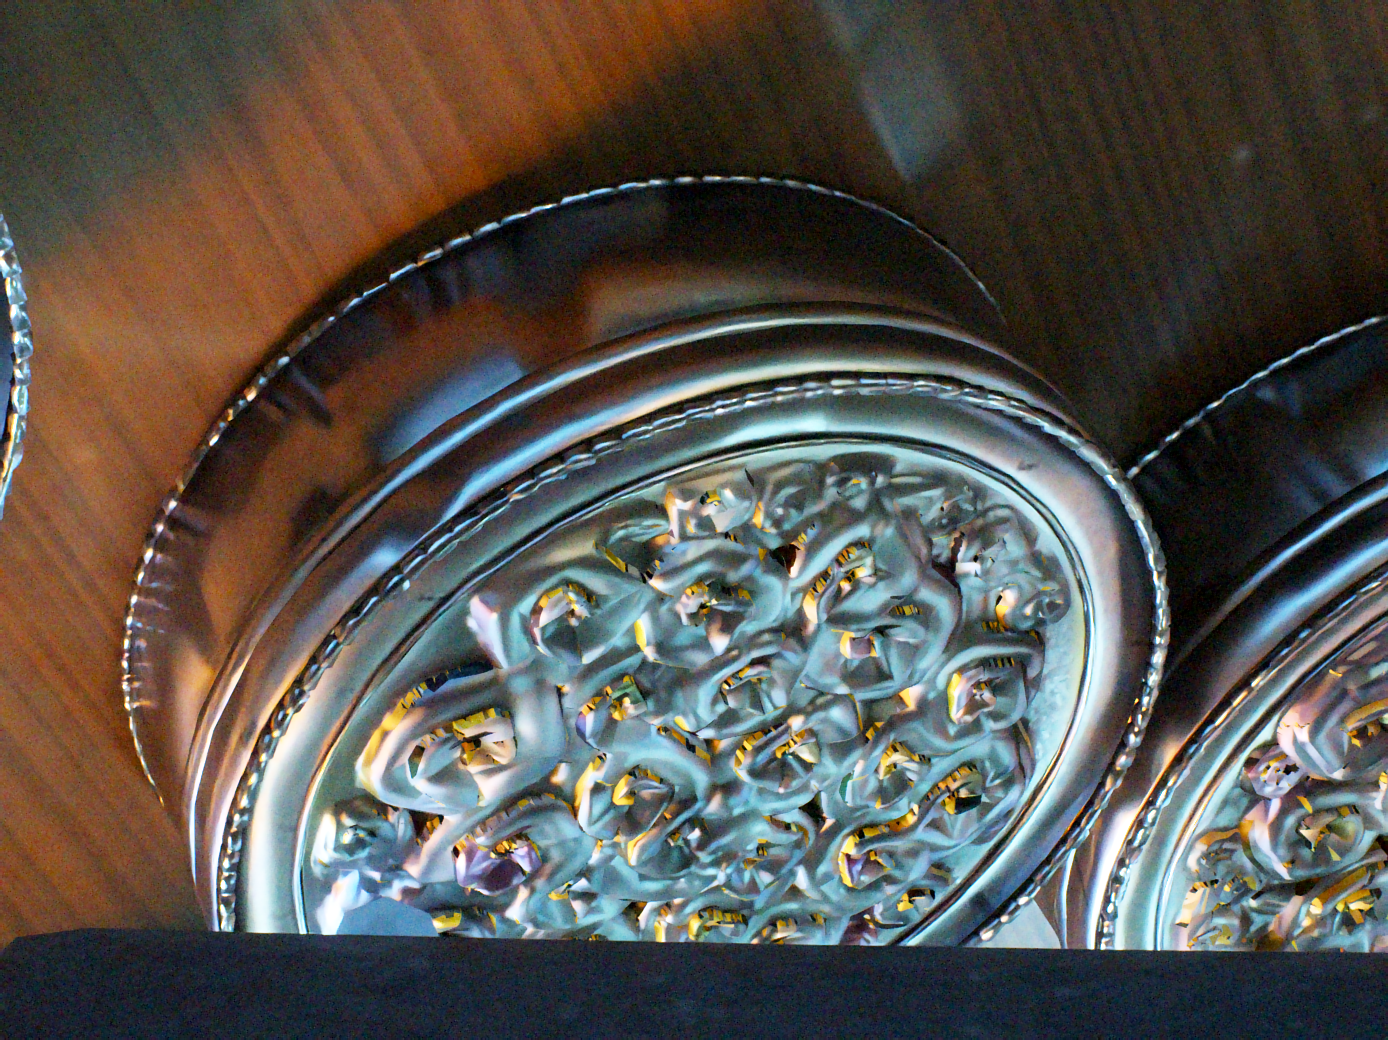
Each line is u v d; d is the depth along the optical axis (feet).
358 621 0.611
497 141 0.642
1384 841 0.761
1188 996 0.239
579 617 0.628
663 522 0.625
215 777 0.635
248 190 0.629
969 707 0.681
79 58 0.598
